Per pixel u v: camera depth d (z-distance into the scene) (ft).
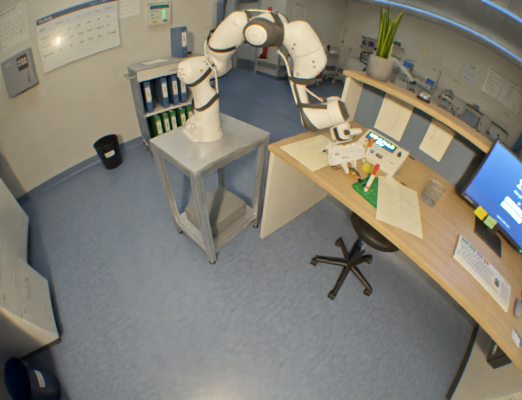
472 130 2.283
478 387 1.555
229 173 6.534
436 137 3.002
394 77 13.784
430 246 2.063
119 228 4.790
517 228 1.685
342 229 5.341
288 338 3.468
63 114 4.676
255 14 13.145
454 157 2.856
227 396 2.646
